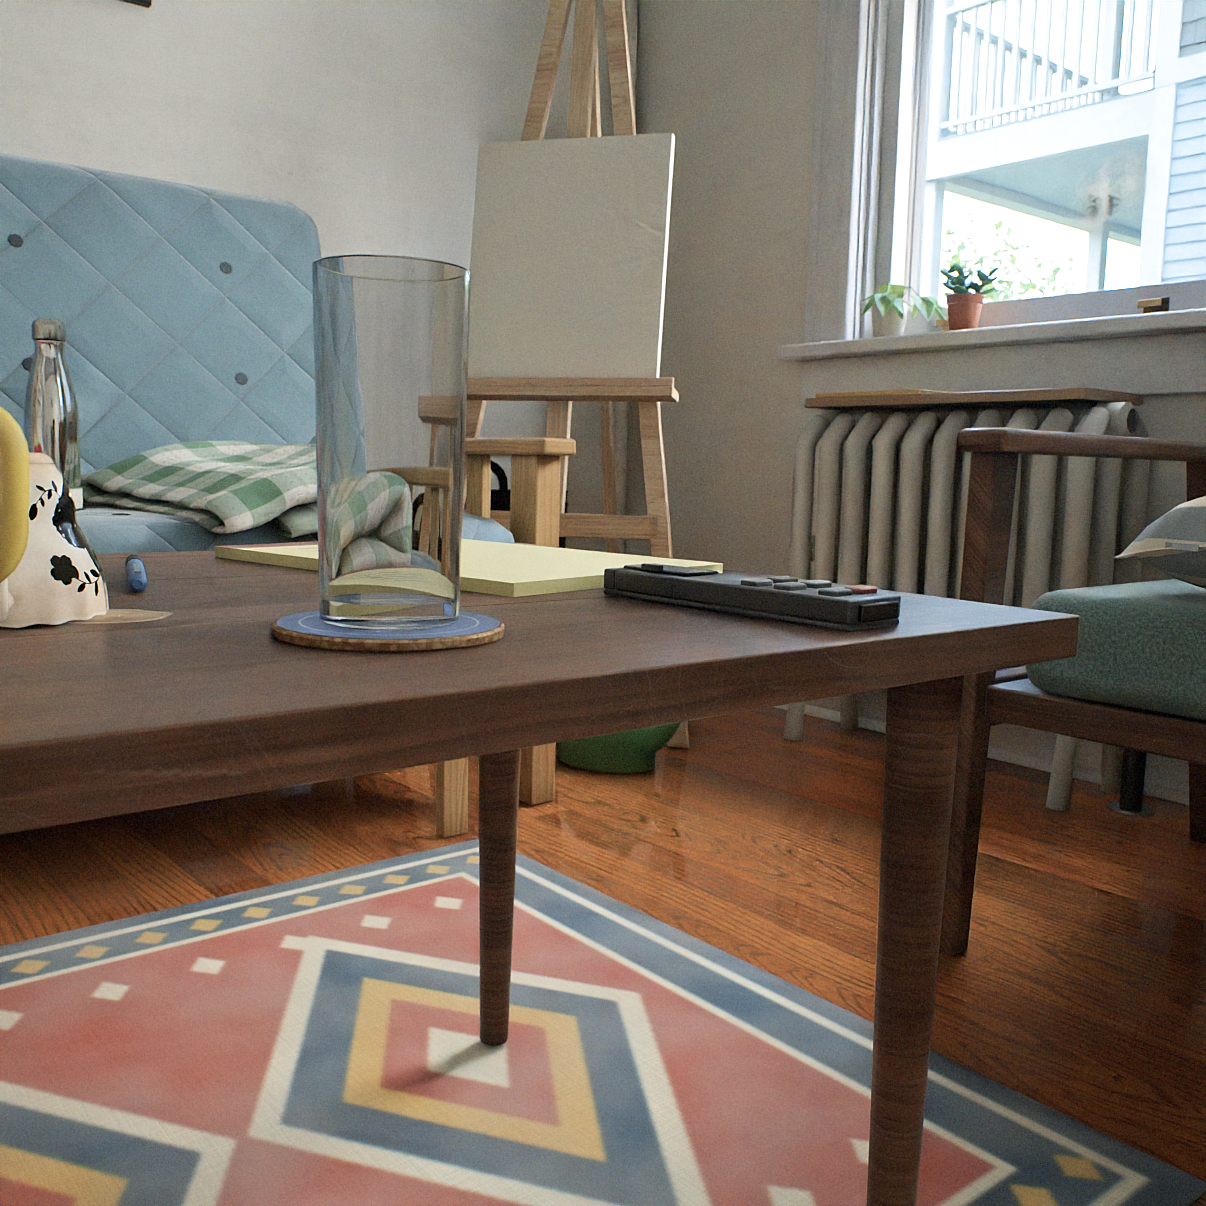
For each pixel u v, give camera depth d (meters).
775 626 0.560
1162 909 1.402
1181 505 1.130
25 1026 1.044
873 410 2.162
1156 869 1.545
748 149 2.549
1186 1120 0.943
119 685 0.374
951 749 0.644
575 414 2.839
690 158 2.691
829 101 2.346
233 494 1.409
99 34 2.064
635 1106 0.936
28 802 0.301
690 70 2.675
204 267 1.972
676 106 2.718
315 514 1.457
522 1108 0.930
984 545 1.211
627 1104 0.939
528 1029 1.060
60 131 2.041
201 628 0.498
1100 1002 1.151
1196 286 1.870
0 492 0.385
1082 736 1.152
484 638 0.477
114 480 1.677
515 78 2.628
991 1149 0.888
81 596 0.504
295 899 1.359
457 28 2.520
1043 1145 0.895
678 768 2.006
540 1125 0.906
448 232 2.559
